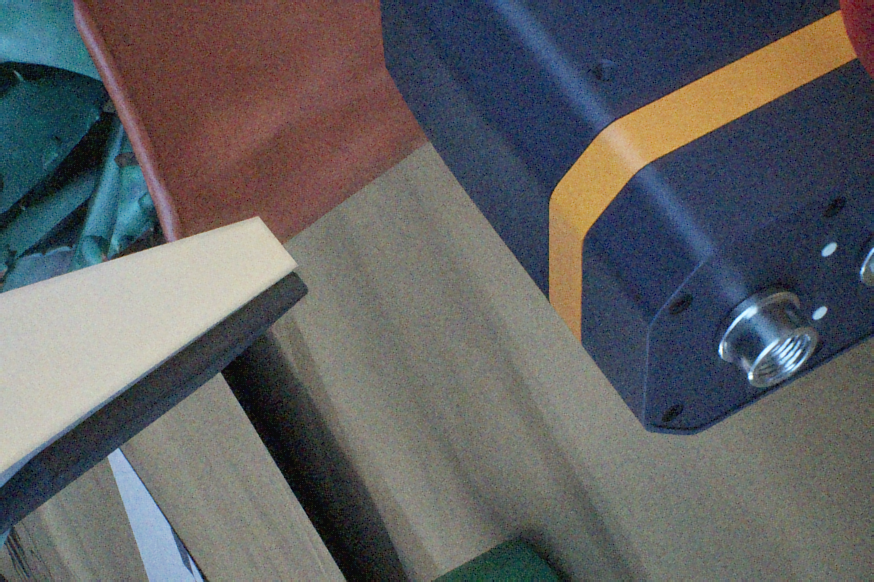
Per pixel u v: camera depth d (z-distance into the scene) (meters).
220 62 0.588
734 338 0.433
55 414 0.167
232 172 0.596
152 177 0.583
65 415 0.167
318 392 1.023
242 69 0.590
